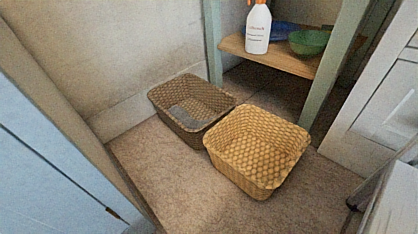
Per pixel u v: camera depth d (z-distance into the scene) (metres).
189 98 0.914
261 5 0.595
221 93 0.730
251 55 0.692
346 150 0.545
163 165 0.646
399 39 0.341
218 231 0.481
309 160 0.610
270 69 1.069
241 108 0.644
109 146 0.736
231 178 0.558
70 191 0.250
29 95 0.188
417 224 0.264
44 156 0.206
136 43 0.661
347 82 0.860
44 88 0.309
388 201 0.289
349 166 0.567
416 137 0.321
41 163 0.207
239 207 0.520
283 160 0.610
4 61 0.185
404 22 0.325
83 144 0.296
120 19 0.590
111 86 0.669
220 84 0.952
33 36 0.470
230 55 1.050
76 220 0.280
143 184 0.599
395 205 0.284
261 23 0.614
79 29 0.529
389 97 0.398
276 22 0.894
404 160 0.333
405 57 0.348
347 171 0.571
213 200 0.541
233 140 0.689
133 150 0.709
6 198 0.199
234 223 0.491
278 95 0.883
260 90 0.926
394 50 0.354
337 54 0.466
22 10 0.437
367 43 0.732
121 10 0.580
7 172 0.189
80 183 0.255
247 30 0.662
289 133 0.576
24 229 0.237
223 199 0.541
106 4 0.546
